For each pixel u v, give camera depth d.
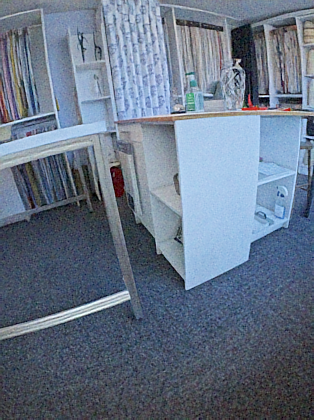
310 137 2.276
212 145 0.831
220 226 1.030
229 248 1.131
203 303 1.020
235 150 0.889
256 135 0.907
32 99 1.808
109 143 2.552
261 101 3.233
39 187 2.533
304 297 0.913
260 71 2.636
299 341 0.709
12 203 2.087
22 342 0.856
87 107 2.273
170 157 1.201
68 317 0.782
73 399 0.614
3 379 0.651
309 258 1.159
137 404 0.600
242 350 0.748
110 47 1.805
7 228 2.100
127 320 0.978
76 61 2.001
